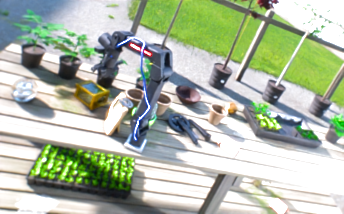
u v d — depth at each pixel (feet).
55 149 5.349
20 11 12.176
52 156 5.161
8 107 3.808
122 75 5.794
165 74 3.735
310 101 17.183
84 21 14.050
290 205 6.864
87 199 4.932
